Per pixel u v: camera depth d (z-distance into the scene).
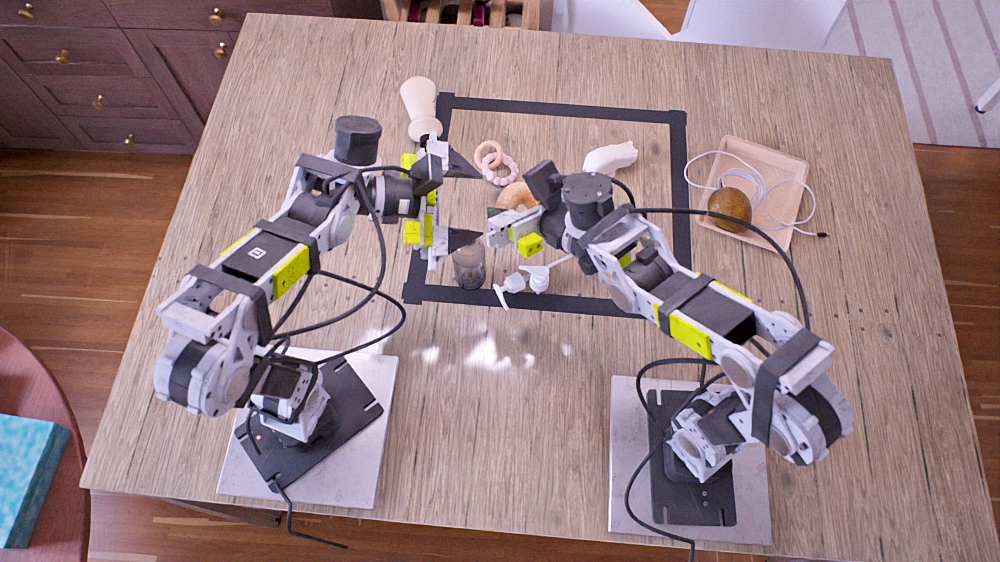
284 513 1.811
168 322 0.640
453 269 1.187
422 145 1.256
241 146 1.305
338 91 1.368
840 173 1.284
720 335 0.682
